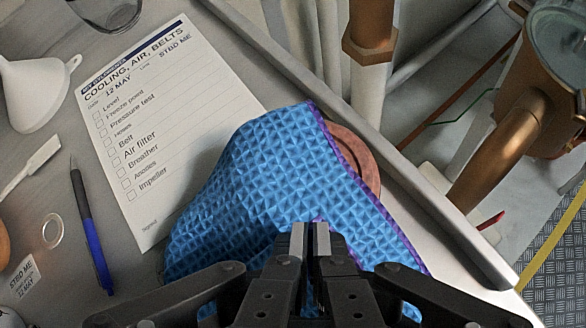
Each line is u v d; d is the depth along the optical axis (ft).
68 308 0.892
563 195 3.098
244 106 1.040
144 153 1.032
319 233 0.506
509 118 1.499
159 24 1.255
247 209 0.715
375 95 1.591
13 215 1.044
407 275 0.378
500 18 4.037
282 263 0.412
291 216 0.687
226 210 0.754
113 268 0.922
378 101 1.650
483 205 3.223
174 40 1.191
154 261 0.914
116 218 0.978
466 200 1.779
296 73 0.984
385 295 0.380
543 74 1.383
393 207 0.880
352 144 0.744
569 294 2.985
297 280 0.385
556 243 3.223
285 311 0.297
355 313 0.292
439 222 0.824
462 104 3.652
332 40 2.357
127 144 1.055
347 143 0.747
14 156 1.143
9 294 0.932
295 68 0.990
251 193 0.720
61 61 1.228
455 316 0.303
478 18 3.853
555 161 3.244
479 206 3.226
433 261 0.815
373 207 0.683
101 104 1.136
